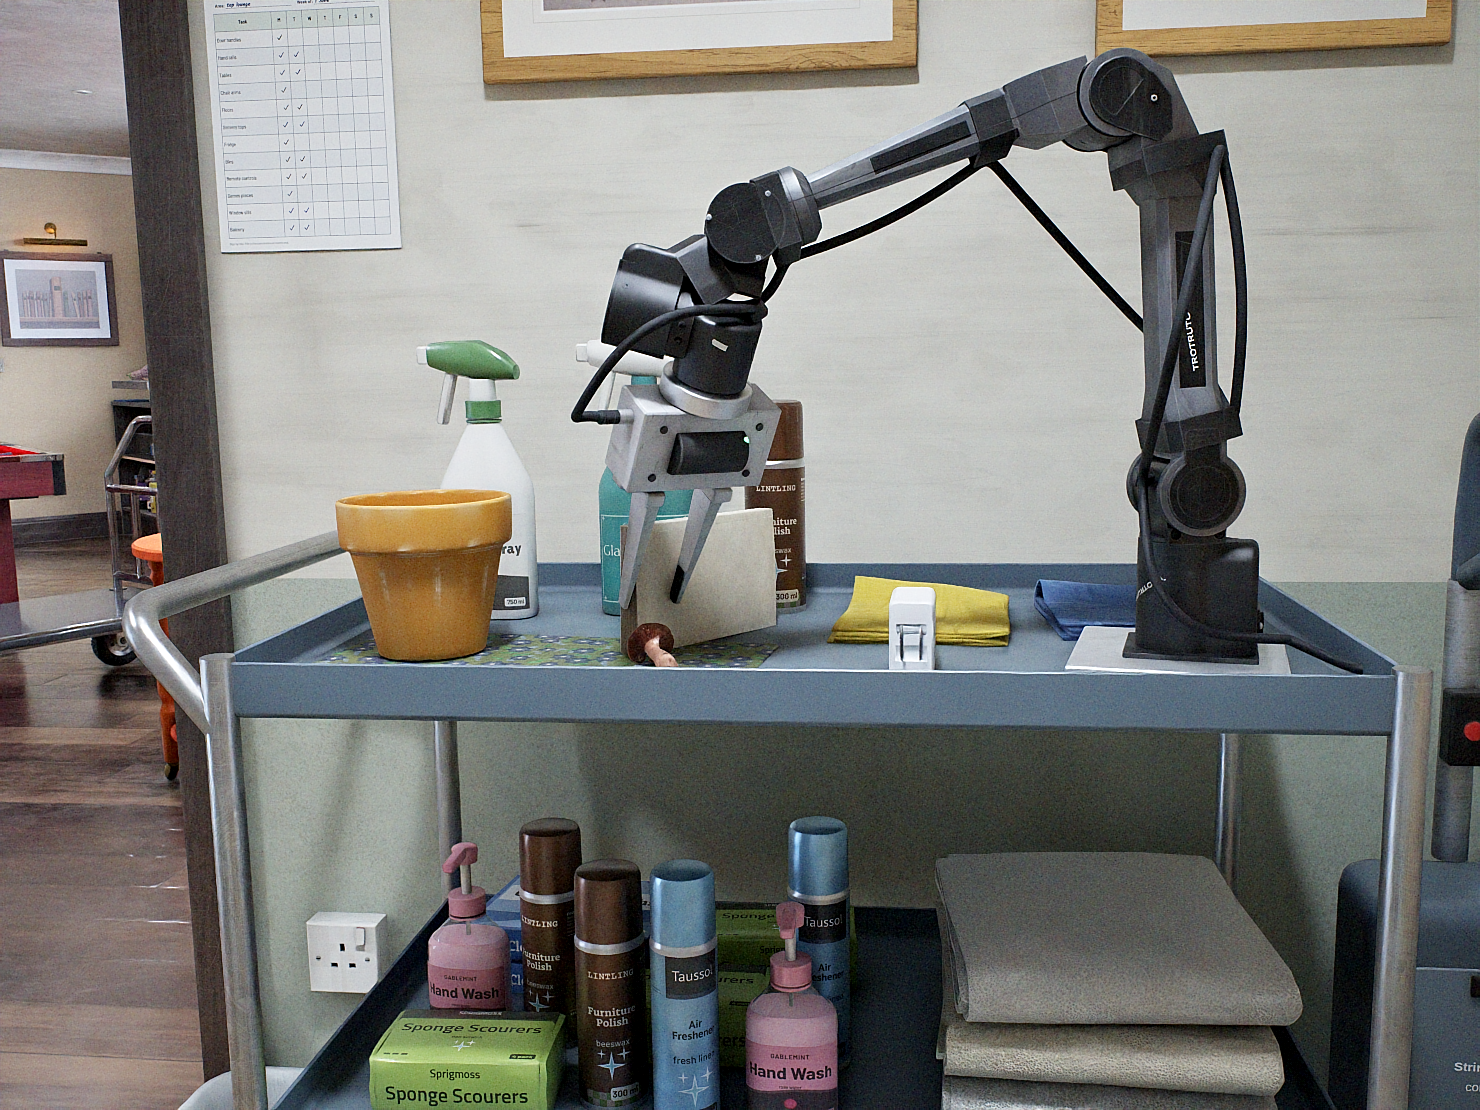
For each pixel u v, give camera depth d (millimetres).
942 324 1452
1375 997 921
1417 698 878
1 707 4639
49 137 8161
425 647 1097
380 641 1111
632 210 1473
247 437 1563
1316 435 1424
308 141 1501
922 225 1440
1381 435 1417
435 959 1229
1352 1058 1270
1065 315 1436
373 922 1609
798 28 1407
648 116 1457
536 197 1483
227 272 1537
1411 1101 1229
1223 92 1385
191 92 1506
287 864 1637
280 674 978
